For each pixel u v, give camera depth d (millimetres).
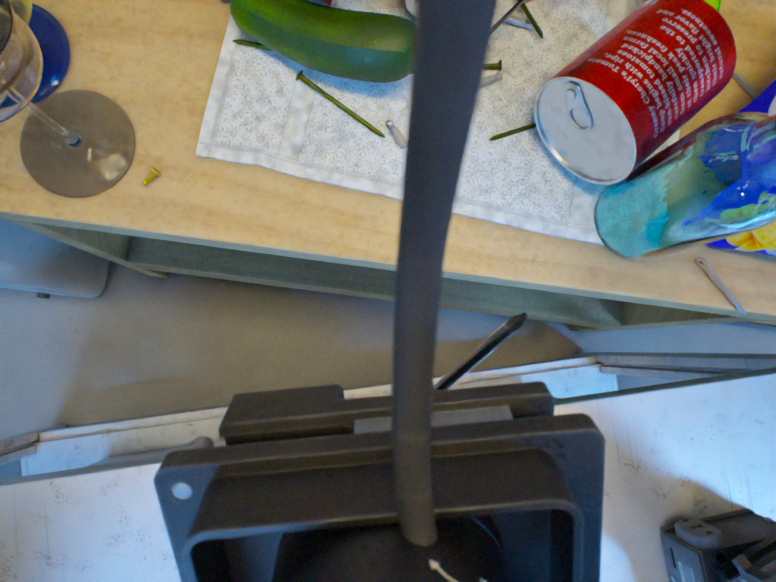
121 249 1033
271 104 452
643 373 1049
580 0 481
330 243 449
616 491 572
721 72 399
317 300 1342
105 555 531
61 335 1291
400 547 113
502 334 159
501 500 119
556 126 430
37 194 436
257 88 453
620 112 368
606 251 465
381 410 150
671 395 586
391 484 127
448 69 54
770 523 540
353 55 406
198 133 450
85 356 1290
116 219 439
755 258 474
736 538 521
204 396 1301
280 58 456
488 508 118
